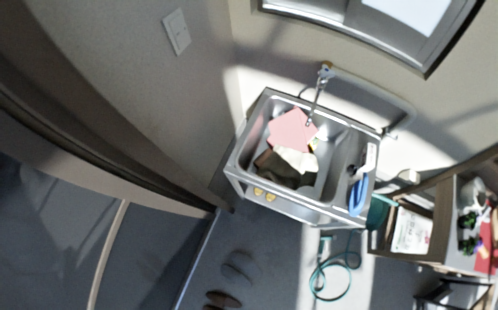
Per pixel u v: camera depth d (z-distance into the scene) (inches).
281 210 47.64
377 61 19.30
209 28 19.66
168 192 27.24
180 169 17.28
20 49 2.01
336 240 51.13
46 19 3.89
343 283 46.58
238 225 53.58
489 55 7.52
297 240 51.69
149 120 17.63
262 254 50.67
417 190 37.44
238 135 49.11
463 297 36.24
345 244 50.57
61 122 8.14
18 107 4.73
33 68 2.93
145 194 19.37
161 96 17.89
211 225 52.60
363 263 48.17
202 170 36.09
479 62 9.34
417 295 41.77
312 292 45.82
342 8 16.29
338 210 25.33
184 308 44.98
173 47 15.82
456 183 23.95
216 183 46.61
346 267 48.20
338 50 20.92
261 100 31.69
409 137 27.64
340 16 17.41
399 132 25.94
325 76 20.90
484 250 16.90
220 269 49.36
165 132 21.07
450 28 9.40
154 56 14.38
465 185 22.44
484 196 18.93
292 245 51.27
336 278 47.28
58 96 4.57
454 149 22.58
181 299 45.98
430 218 43.82
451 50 11.36
